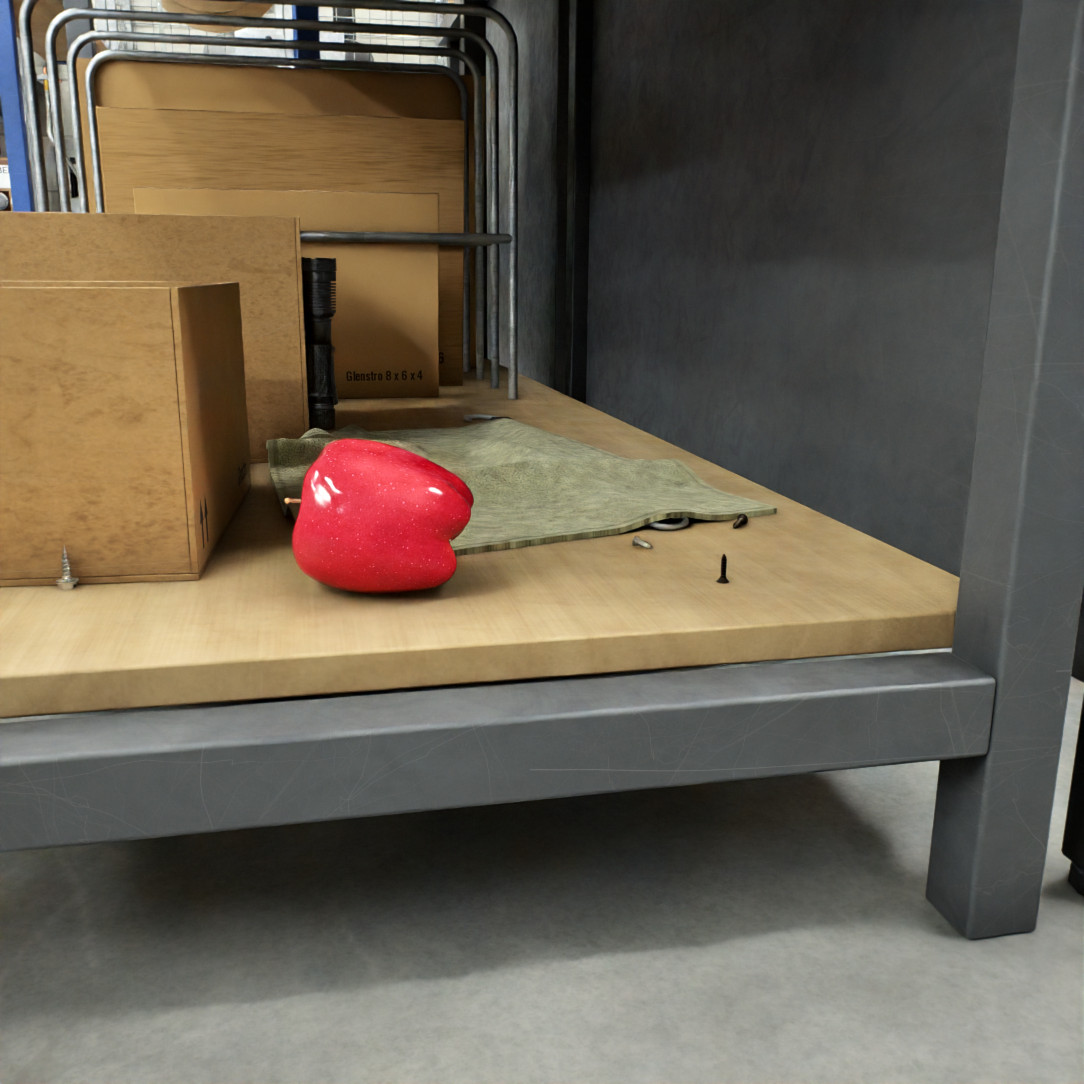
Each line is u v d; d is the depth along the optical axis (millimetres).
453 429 1091
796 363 925
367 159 1398
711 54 1076
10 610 520
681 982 500
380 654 471
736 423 1058
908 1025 472
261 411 908
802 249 904
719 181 1072
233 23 1329
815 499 902
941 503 724
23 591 551
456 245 1462
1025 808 518
